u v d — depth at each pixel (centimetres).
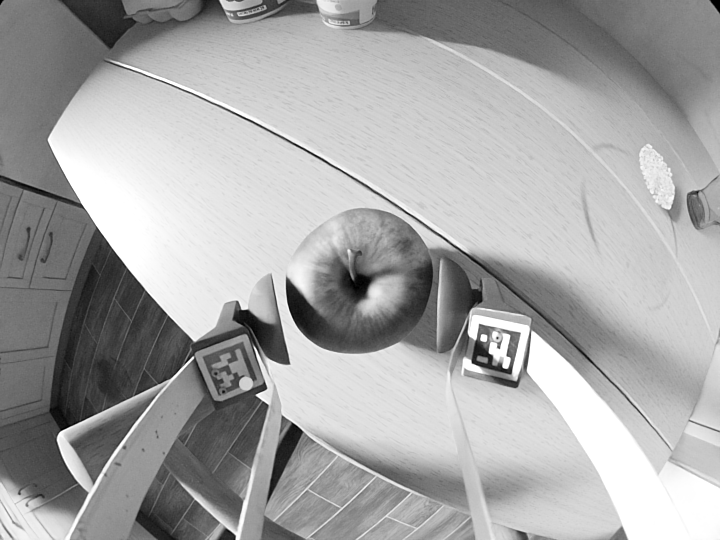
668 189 13.6
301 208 16.4
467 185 16.0
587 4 15.2
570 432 14.5
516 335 7.0
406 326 10.6
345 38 17.2
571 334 15.0
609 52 16.2
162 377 93.4
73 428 6.9
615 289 15.0
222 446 90.5
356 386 15.6
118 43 19.7
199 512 88.7
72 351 97.1
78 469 5.9
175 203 16.9
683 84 12.1
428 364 15.4
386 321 10.2
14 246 46.8
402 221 11.0
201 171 16.9
